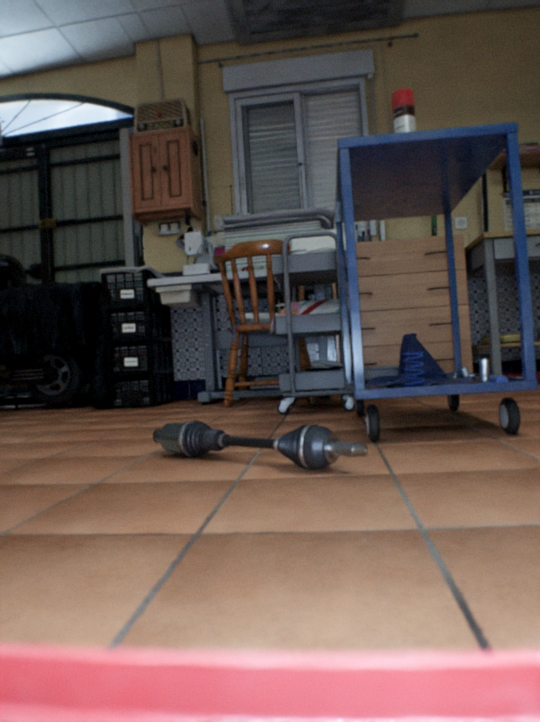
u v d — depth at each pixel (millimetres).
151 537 659
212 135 3546
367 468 993
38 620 444
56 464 1234
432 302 2973
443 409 1914
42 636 415
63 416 2640
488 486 800
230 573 530
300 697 135
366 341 3020
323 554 568
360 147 1241
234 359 2620
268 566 543
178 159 3209
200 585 505
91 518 759
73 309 3020
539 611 407
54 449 1485
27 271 3756
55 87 3697
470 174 1472
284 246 2083
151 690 141
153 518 744
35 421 2432
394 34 3388
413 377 1421
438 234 3355
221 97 3539
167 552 602
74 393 3176
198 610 452
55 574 549
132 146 3242
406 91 1396
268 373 3487
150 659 141
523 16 3280
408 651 366
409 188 1575
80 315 3015
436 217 3111
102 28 3282
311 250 2128
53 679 144
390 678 132
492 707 129
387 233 3396
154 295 3033
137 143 3238
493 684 129
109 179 3705
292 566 540
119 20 3218
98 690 143
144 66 3465
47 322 3030
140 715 140
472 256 2929
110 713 142
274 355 3481
